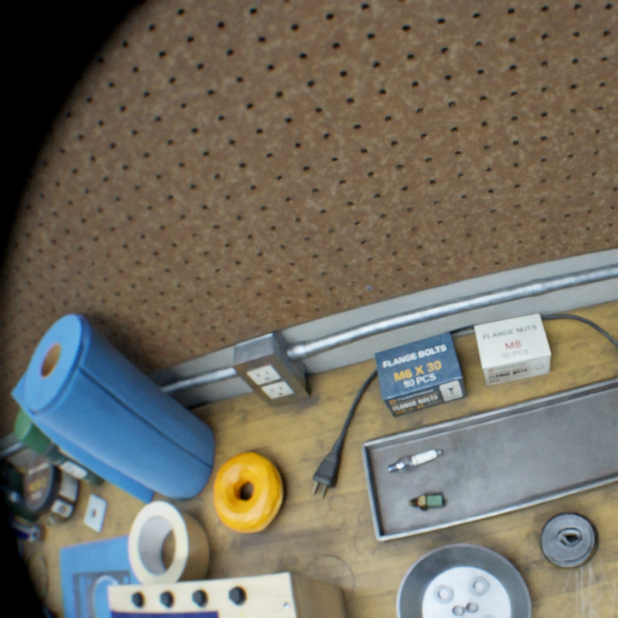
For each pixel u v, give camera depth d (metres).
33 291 0.287
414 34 0.274
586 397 0.583
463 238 0.472
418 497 0.509
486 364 0.559
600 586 0.479
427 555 0.458
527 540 0.505
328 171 0.354
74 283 0.314
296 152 0.326
